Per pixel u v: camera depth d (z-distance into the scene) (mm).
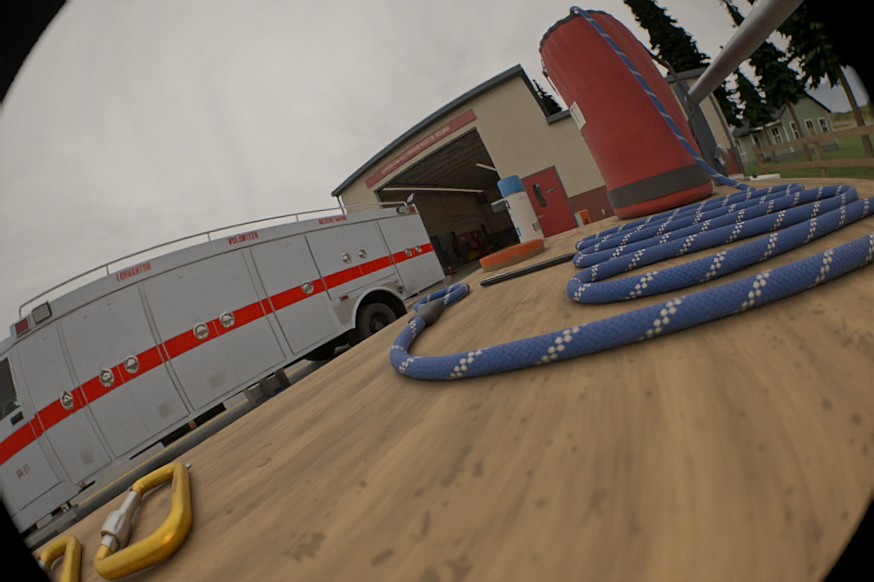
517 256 479
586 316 139
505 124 6213
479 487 62
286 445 122
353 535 55
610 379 81
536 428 76
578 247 338
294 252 2879
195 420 1940
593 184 5704
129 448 1020
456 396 118
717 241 127
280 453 114
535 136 5969
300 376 4267
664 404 56
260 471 100
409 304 7976
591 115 412
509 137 6309
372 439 106
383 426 114
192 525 58
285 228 2844
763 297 54
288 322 2653
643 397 64
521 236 707
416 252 4695
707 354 61
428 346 209
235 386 2033
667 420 51
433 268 4980
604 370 87
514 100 5817
